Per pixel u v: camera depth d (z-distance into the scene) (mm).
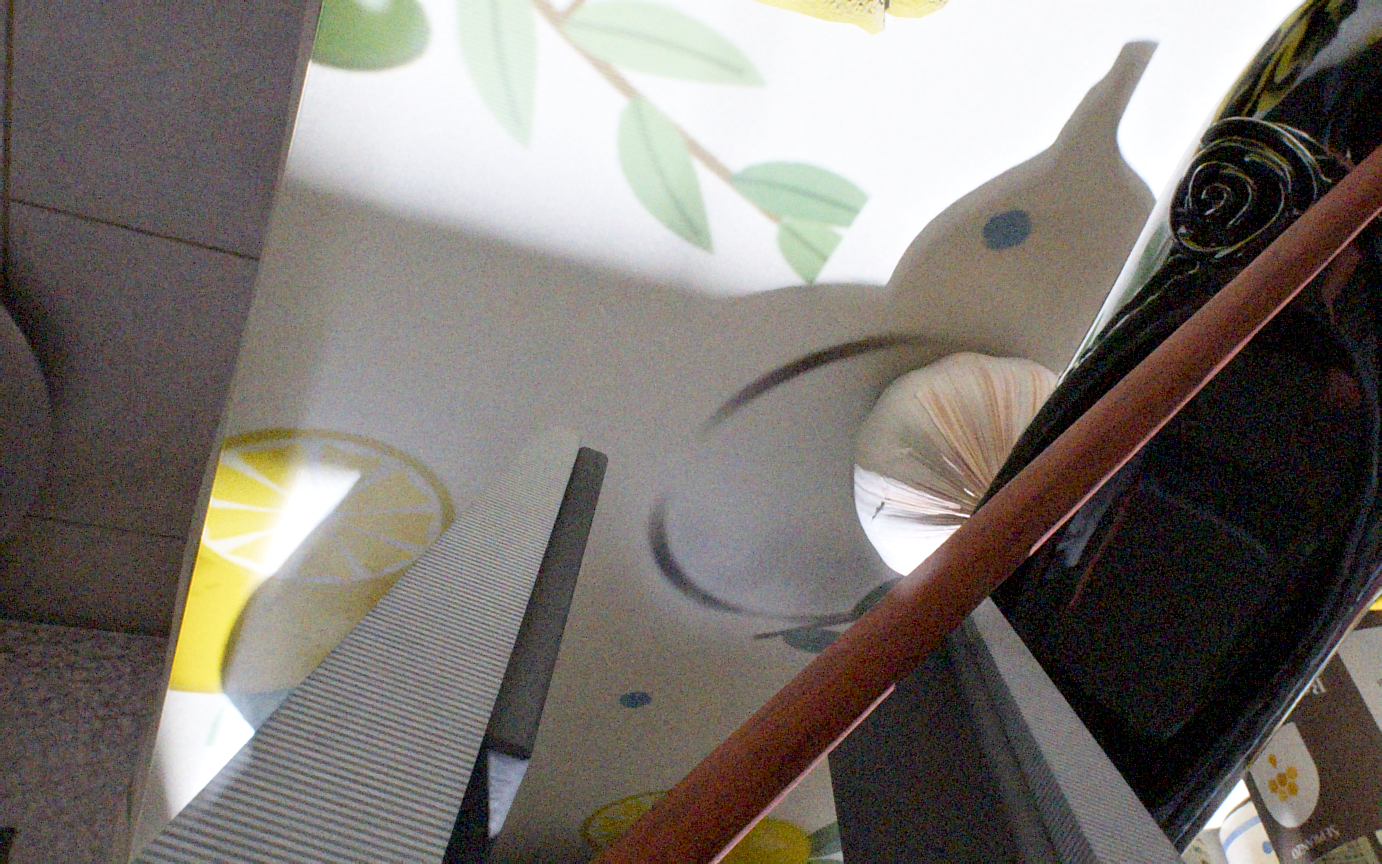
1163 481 139
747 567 320
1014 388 243
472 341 243
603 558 309
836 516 306
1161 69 211
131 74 993
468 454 270
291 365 242
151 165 1063
